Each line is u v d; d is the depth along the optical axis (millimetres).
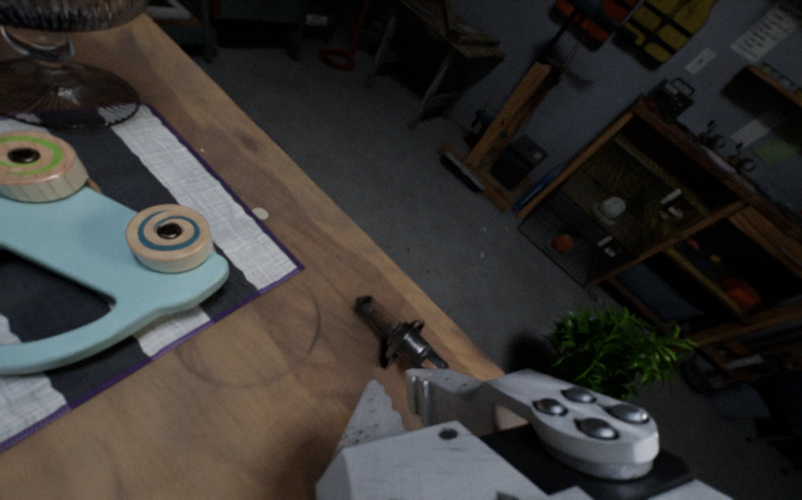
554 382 77
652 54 1721
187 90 307
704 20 1546
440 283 1500
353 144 1839
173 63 321
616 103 1981
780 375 1925
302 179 306
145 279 168
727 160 1781
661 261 2134
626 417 57
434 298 1430
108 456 148
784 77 1471
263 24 2190
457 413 96
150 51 316
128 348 173
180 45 1673
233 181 269
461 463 54
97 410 155
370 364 229
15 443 138
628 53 1838
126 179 228
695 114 1794
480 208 2043
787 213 1570
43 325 163
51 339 142
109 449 149
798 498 1749
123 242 173
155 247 163
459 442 60
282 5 1731
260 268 233
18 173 154
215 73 1666
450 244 1700
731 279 1788
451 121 2631
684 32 1607
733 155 1662
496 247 1871
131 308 159
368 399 103
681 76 1755
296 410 192
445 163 2123
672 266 2110
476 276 1642
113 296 160
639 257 1830
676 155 1929
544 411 63
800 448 2062
